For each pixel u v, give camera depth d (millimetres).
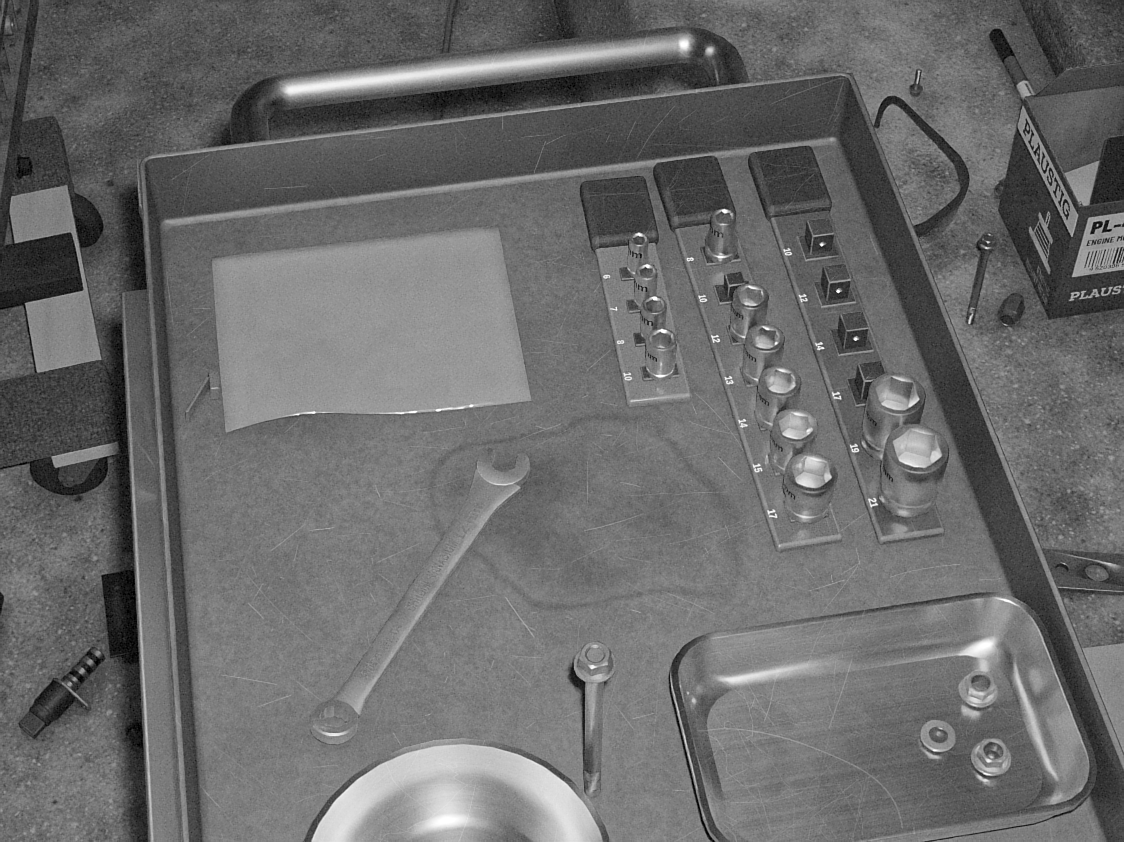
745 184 1156
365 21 2492
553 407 1052
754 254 1121
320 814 859
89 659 1878
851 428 1035
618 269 1106
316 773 917
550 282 1108
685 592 979
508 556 992
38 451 1901
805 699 928
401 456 1032
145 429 1056
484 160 1144
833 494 983
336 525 1004
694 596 977
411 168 1139
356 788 870
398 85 1176
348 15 2499
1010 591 977
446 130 1122
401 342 1080
